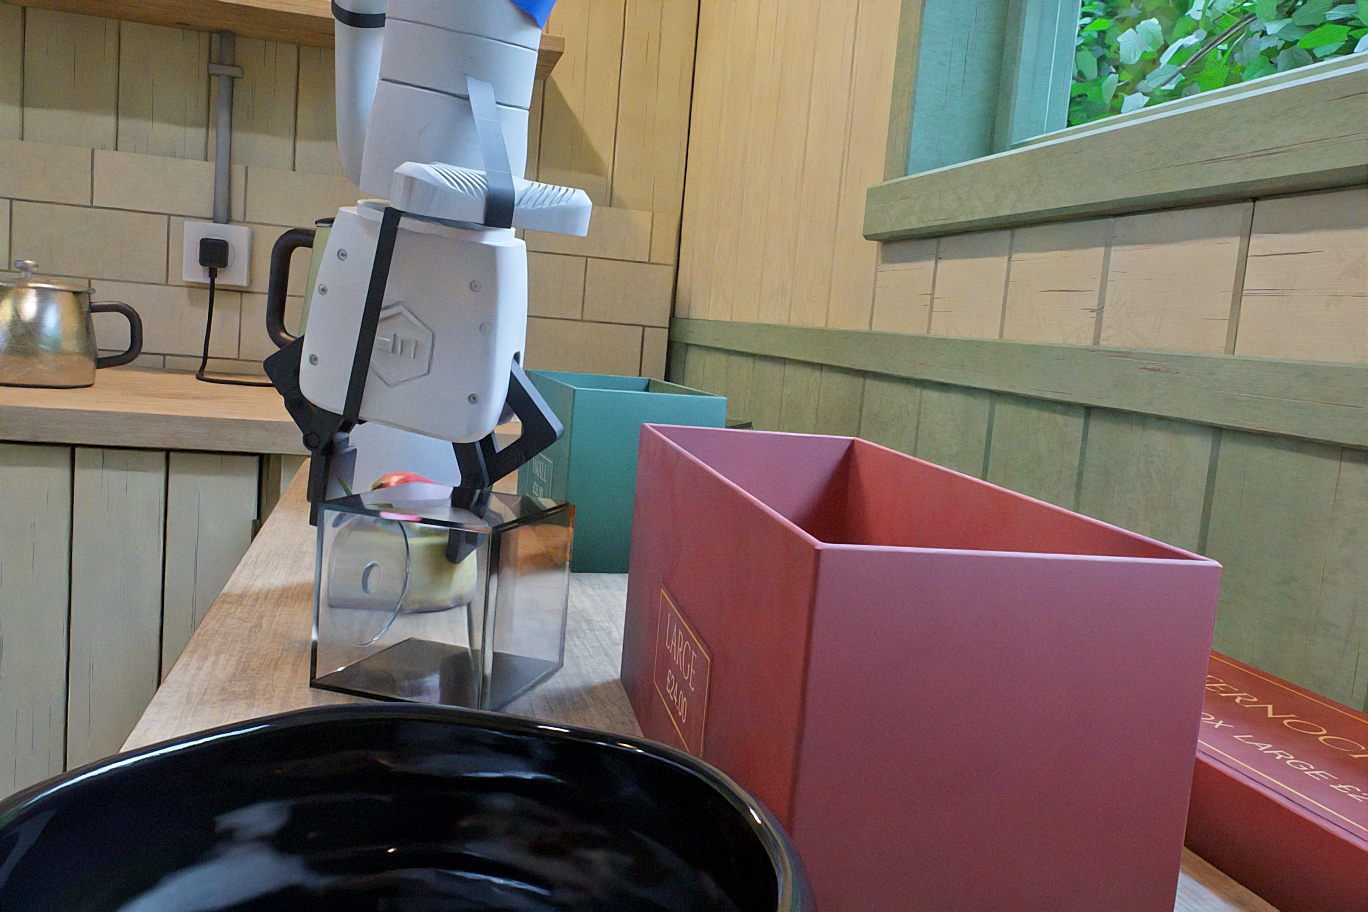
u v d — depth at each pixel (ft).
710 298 5.261
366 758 0.681
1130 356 2.150
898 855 0.826
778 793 0.832
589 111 5.693
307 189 5.367
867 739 0.810
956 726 0.823
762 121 4.613
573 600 2.055
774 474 1.635
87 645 3.632
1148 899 0.876
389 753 0.685
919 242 3.124
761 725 0.888
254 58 5.269
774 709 0.856
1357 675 1.630
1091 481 2.284
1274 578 1.793
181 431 3.566
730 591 1.015
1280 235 1.826
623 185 5.782
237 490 3.689
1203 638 0.856
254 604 1.850
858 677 0.802
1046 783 0.844
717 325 5.019
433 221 1.696
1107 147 2.193
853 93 3.660
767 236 4.455
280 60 5.298
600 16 5.647
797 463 1.640
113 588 3.629
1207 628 0.856
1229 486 1.902
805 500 1.650
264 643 1.652
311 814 0.668
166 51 5.174
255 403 4.074
